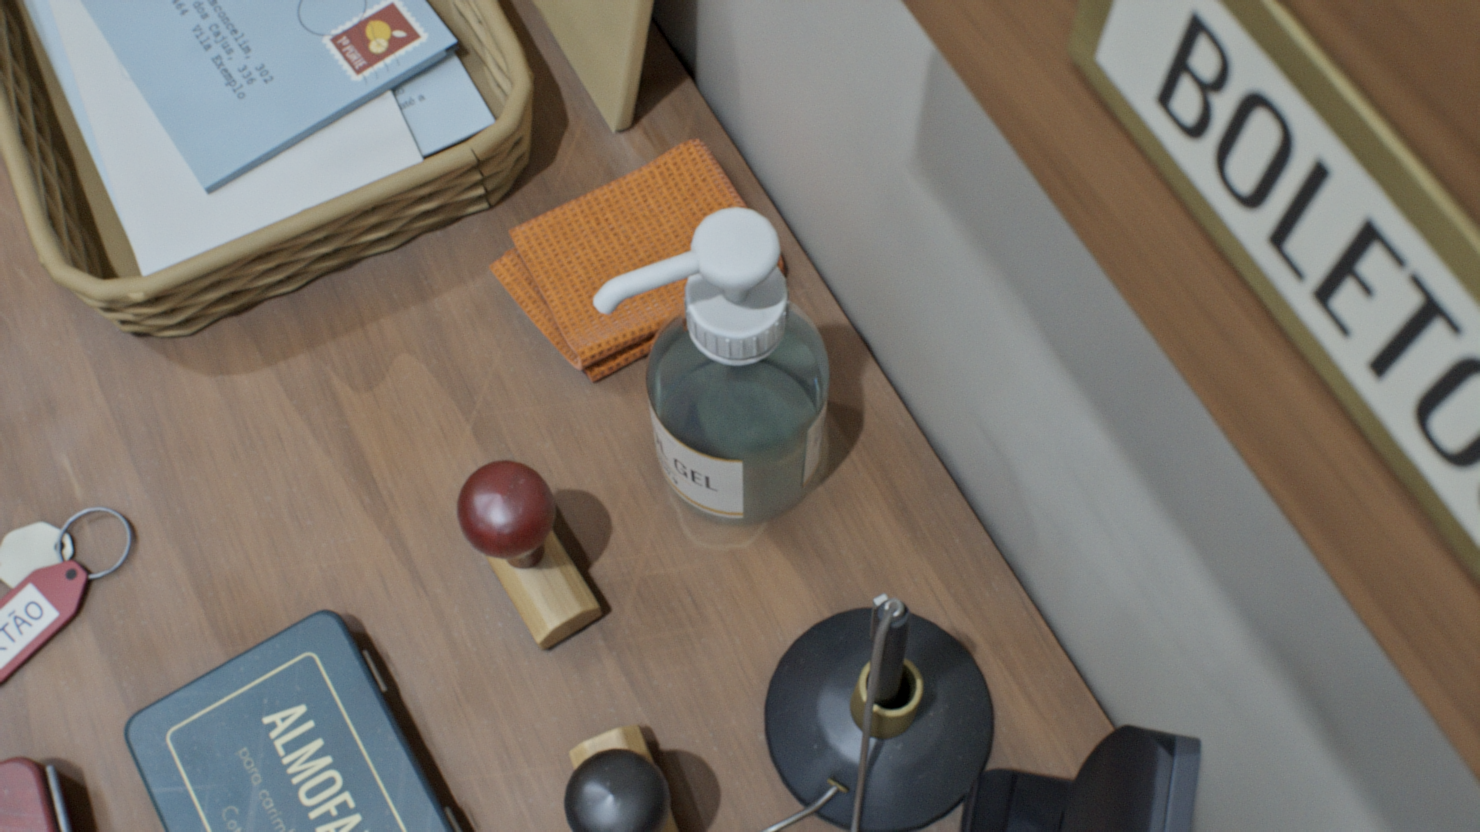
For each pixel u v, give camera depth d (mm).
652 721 477
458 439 518
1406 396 130
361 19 572
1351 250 127
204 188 544
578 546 502
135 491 511
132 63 568
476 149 515
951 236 422
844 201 493
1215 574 365
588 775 400
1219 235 146
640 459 515
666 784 408
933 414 511
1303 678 347
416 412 523
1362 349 132
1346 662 324
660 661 485
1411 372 127
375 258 549
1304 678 346
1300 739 363
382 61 564
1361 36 116
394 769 454
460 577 497
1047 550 469
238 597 495
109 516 507
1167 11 136
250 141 551
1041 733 474
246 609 493
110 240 548
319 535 504
